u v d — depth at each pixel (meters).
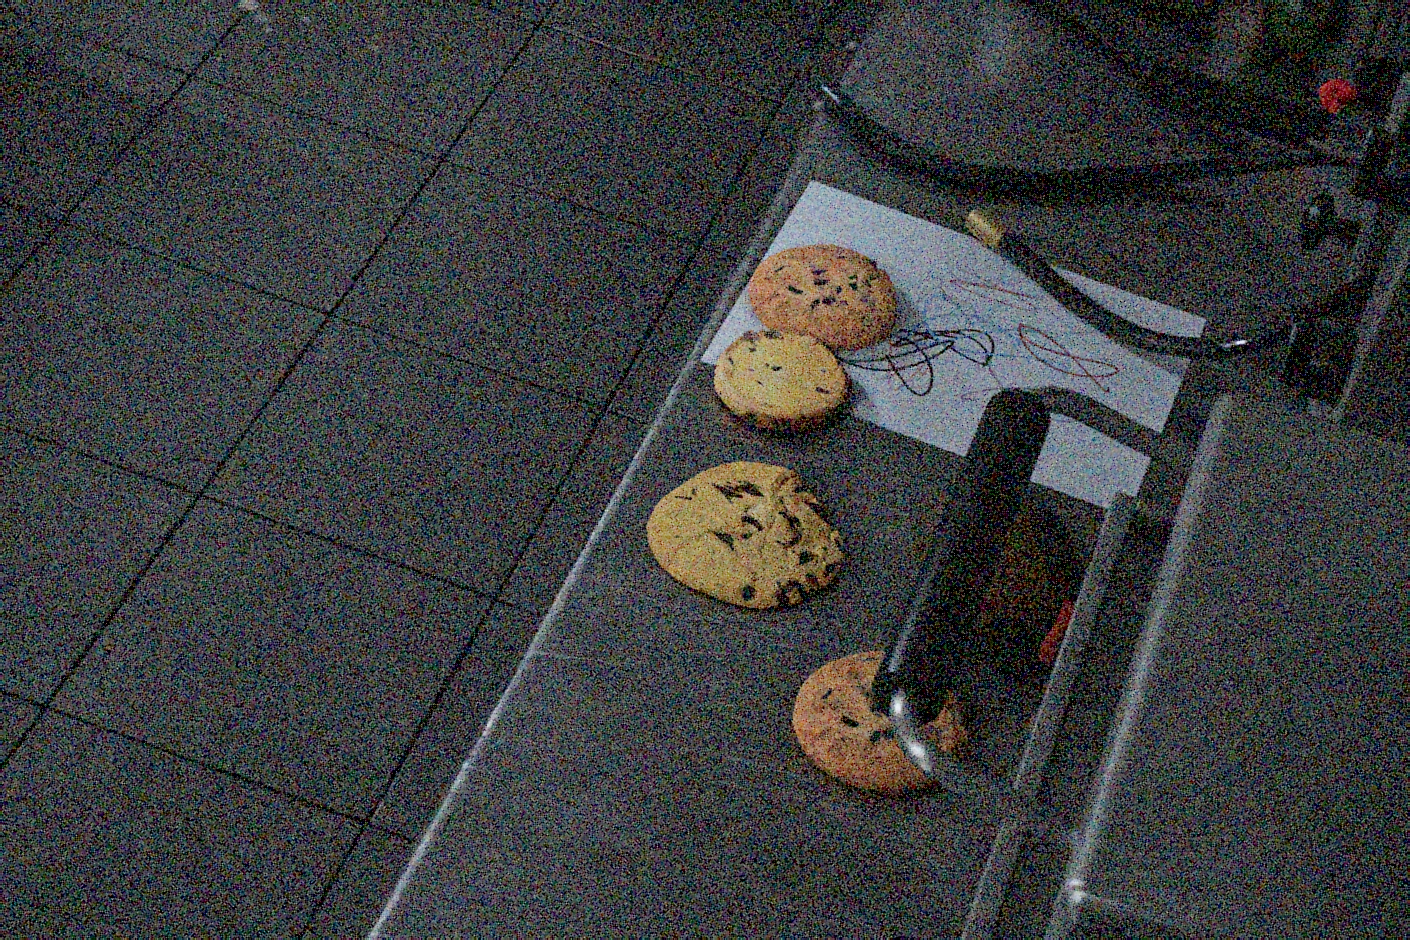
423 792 2.475
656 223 3.112
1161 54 1.879
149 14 3.242
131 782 2.434
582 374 2.910
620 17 3.389
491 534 2.721
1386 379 1.385
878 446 1.551
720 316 1.611
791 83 3.347
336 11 3.306
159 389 2.795
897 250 1.680
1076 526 1.529
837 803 1.359
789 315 1.598
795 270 1.623
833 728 1.372
